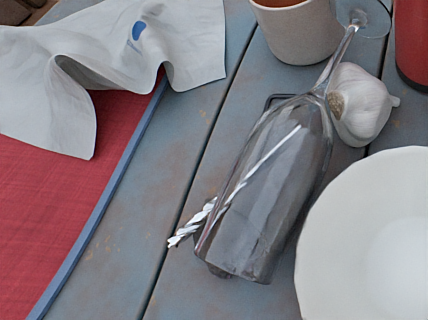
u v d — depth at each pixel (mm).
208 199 246
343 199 230
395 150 235
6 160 277
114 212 260
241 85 327
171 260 243
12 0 1329
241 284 238
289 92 324
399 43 291
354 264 237
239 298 233
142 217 259
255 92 324
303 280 194
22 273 232
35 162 276
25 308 221
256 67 339
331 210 223
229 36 360
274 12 271
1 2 1299
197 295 232
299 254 200
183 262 243
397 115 314
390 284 239
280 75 334
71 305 225
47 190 264
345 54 348
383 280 240
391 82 332
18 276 231
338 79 270
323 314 191
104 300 227
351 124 262
